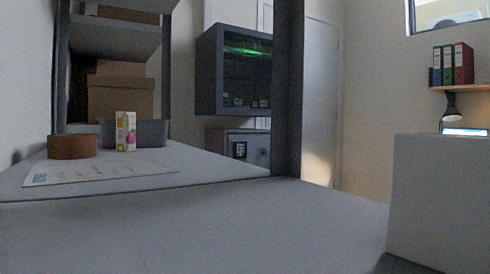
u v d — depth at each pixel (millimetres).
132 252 153
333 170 2832
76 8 1454
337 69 2779
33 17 557
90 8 1580
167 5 950
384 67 2420
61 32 857
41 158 488
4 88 402
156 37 1097
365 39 2592
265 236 182
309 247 165
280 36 376
